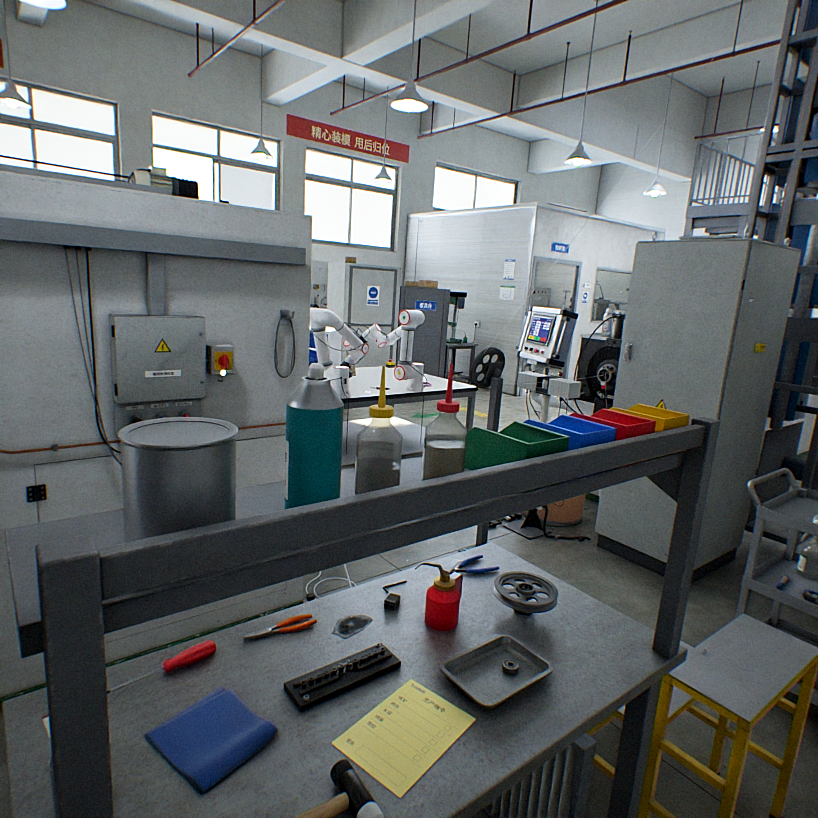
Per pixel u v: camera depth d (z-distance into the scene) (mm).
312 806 806
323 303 9253
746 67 9912
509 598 1271
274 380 2358
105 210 1863
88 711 463
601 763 1682
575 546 3572
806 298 3355
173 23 7296
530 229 8129
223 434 587
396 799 825
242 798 811
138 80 7348
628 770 1282
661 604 1191
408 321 4177
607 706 1043
